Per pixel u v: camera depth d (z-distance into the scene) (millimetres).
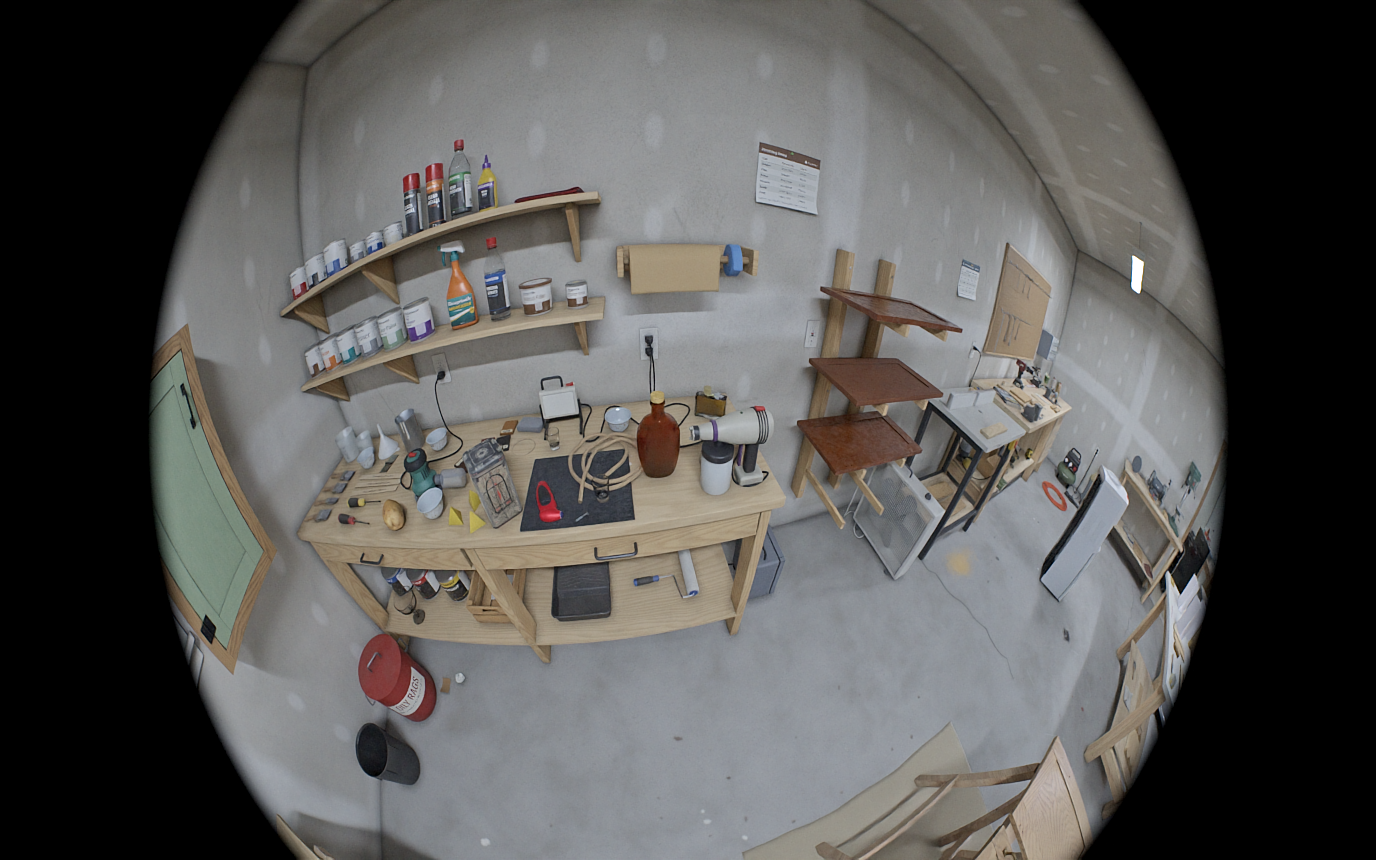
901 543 1637
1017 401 1581
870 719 995
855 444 1298
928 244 1201
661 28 603
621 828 688
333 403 840
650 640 1386
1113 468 1270
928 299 1372
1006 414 1451
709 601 1345
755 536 1018
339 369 690
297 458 580
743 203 1001
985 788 465
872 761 833
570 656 1276
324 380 650
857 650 1288
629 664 1281
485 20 404
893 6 460
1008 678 867
